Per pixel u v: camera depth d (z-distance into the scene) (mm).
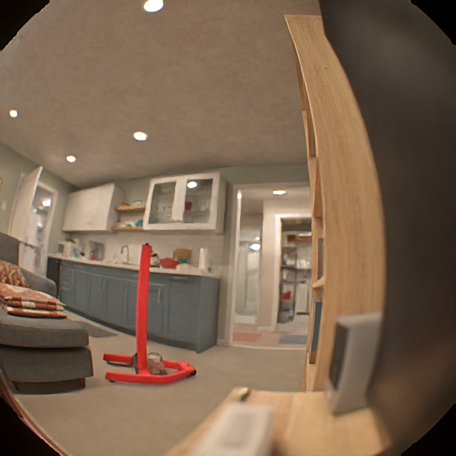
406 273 168
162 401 1066
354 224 433
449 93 60
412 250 158
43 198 5015
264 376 1685
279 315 5125
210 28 1250
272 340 3200
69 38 993
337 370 270
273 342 3061
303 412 262
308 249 7858
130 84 1810
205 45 1427
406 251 172
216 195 3032
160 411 927
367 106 245
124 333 2677
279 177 3207
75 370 871
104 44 1237
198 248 3261
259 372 1794
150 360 1482
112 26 1060
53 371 711
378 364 190
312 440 170
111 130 2531
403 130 154
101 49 1285
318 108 520
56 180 3680
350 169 462
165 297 2580
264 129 2525
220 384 1484
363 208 435
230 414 182
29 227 5327
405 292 165
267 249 4384
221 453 105
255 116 2316
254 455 102
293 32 635
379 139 228
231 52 1501
